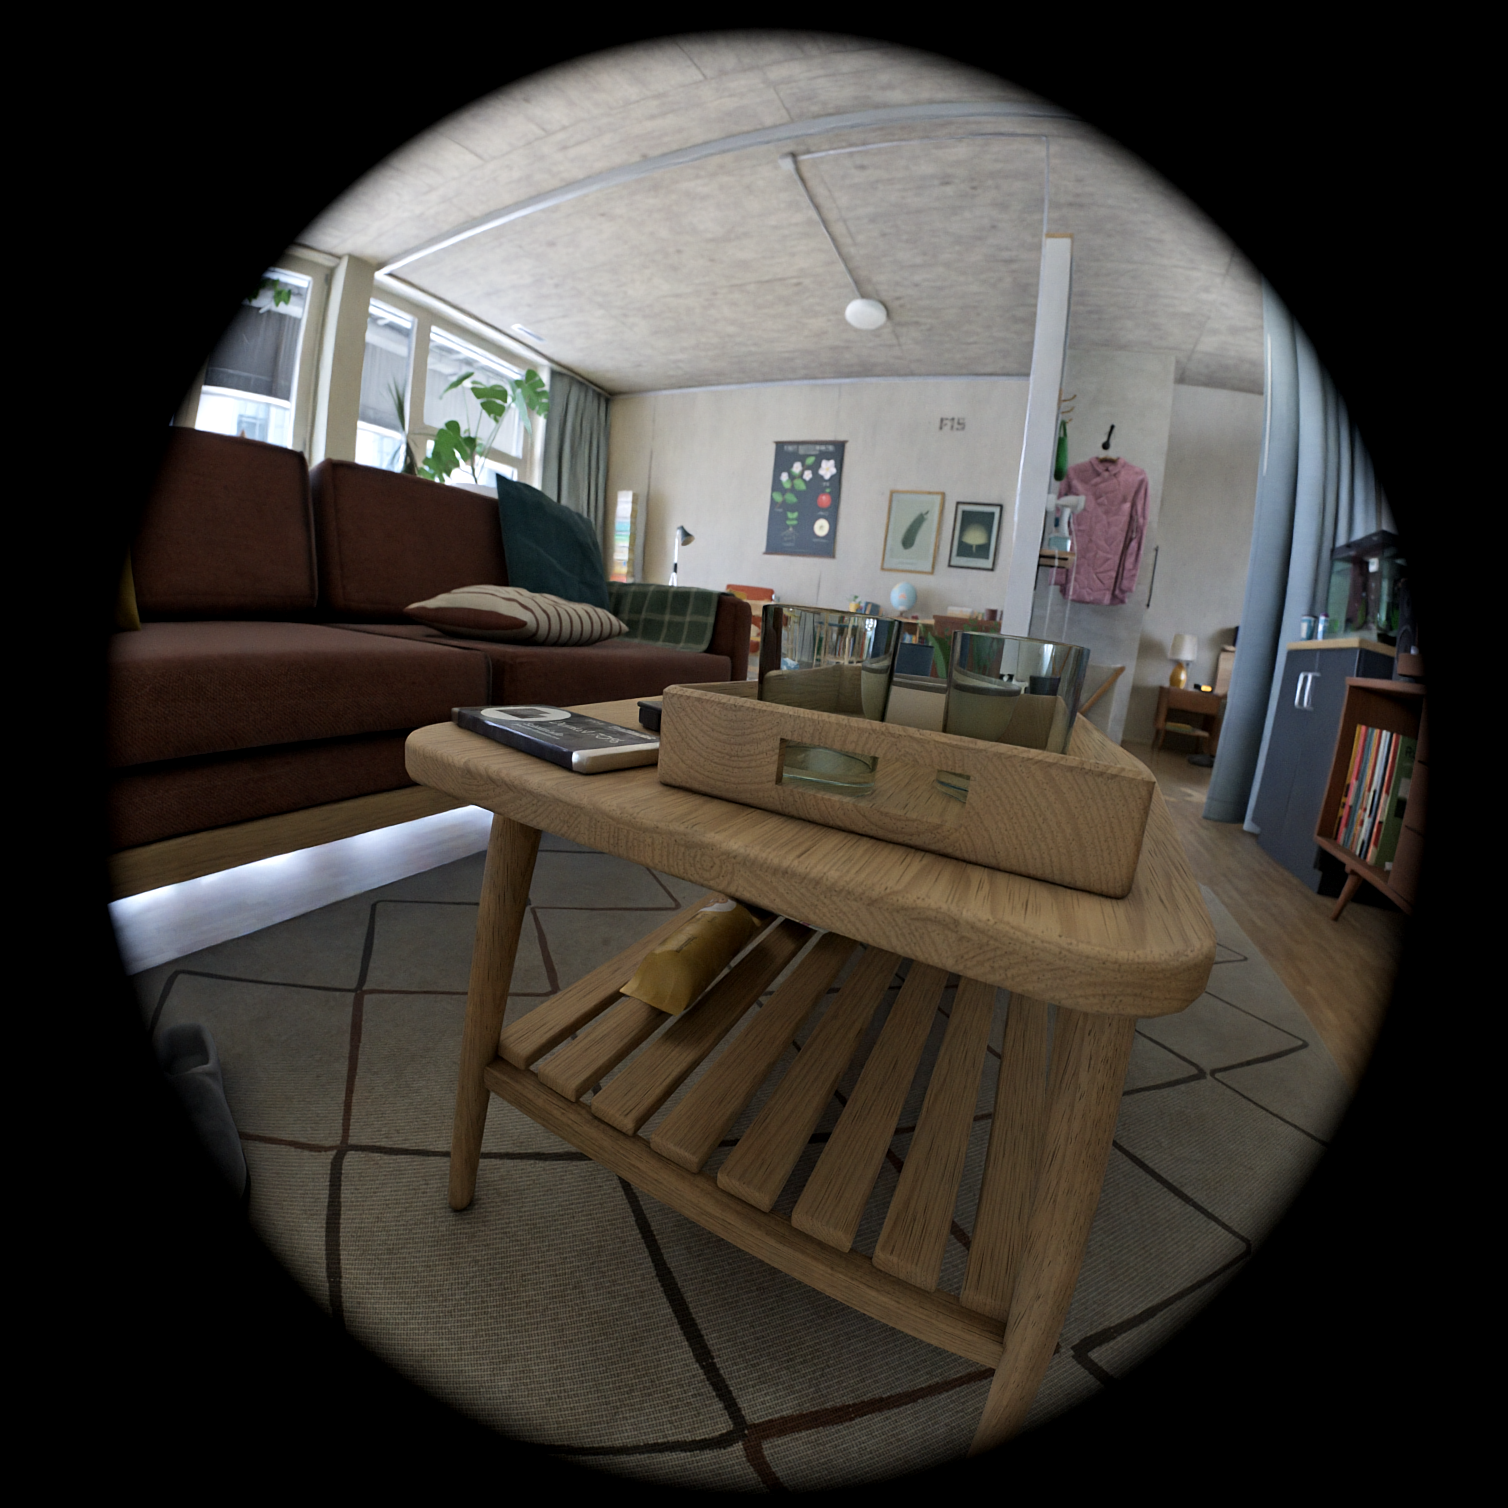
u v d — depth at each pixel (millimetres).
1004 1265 329
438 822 1394
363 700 783
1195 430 4719
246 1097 534
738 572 6781
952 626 3226
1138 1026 888
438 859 1198
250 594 1072
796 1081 478
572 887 1146
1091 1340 414
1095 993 189
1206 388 4619
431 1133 557
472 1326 387
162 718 548
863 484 6053
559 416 6511
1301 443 2026
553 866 1228
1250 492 4599
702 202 3461
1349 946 1243
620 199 3472
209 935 794
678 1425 345
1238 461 4603
